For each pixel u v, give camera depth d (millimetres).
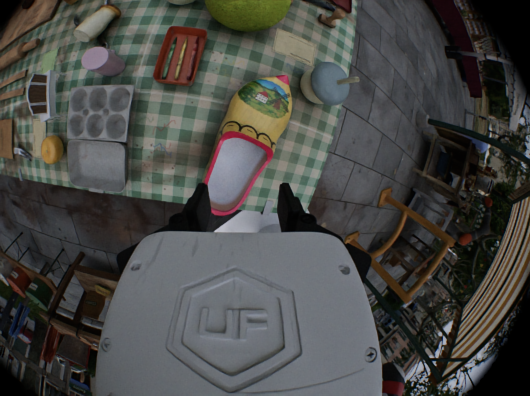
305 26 237
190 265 57
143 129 273
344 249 62
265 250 63
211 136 314
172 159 314
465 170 795
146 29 180
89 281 937
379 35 785
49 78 111
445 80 1131
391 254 1958
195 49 221
